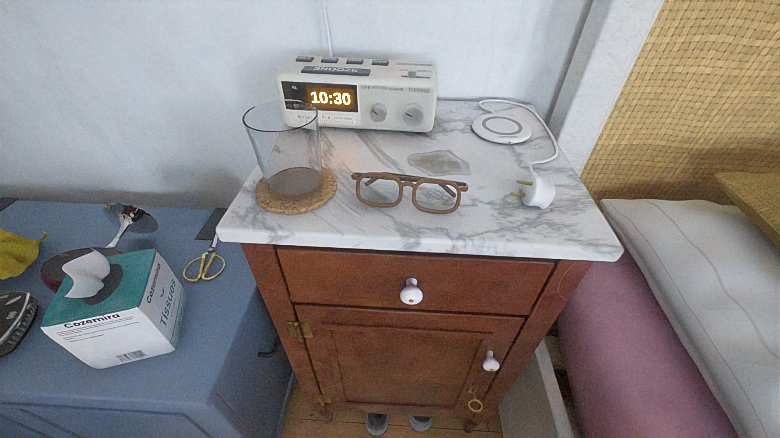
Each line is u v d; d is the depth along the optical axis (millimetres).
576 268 392
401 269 411
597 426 511
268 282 444
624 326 551
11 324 515
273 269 424
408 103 487
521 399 728
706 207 578
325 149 487
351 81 475
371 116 487
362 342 542
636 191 696
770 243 505
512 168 459
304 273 427
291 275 431
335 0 549
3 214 751
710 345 442
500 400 675
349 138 513
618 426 468
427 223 373
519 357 547
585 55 519
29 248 621
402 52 597
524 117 578
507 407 813
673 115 584
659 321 557
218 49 611
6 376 491
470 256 395
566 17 548
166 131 732
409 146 498
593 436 525
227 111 692
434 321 487
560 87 624
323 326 504
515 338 516
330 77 477
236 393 586
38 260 655
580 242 355
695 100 565
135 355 502
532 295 432
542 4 537
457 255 395
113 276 476
